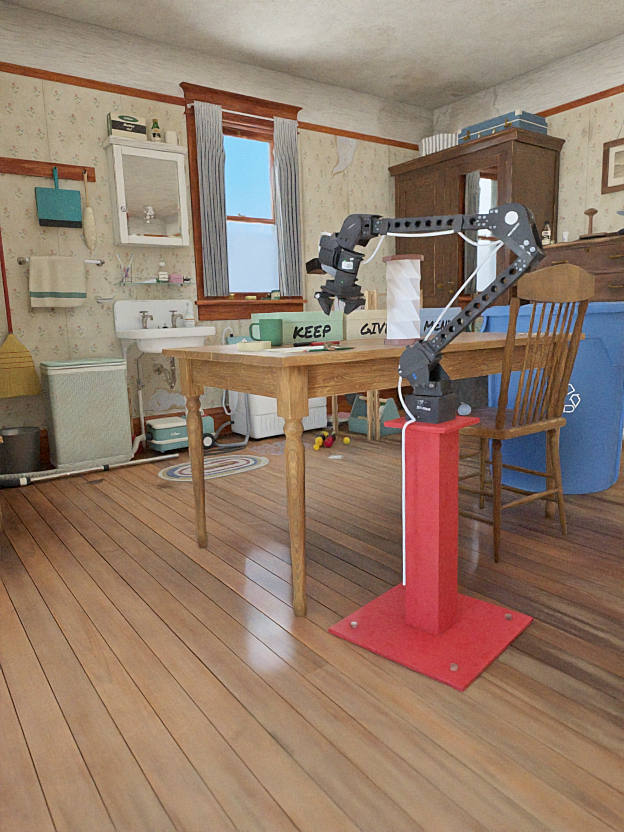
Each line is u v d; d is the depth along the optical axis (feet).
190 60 12.697
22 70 10.840
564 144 13.981
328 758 3.711
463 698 4.243
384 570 6.401
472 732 3.908
